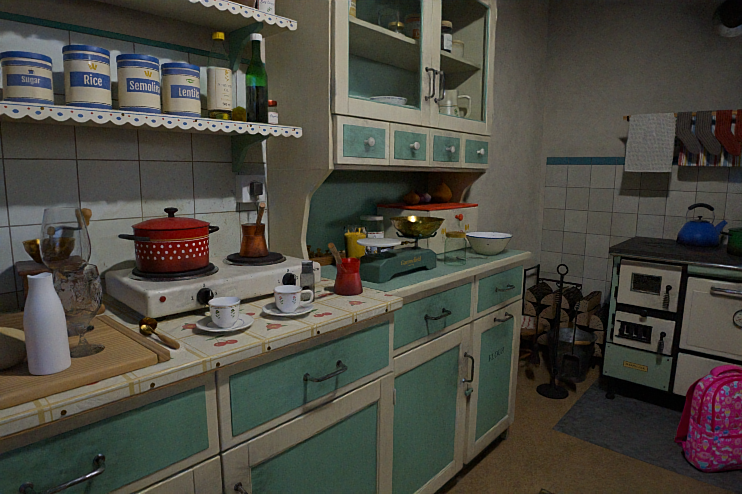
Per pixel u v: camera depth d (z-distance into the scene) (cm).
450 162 172.2
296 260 125.7
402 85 194.5
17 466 58.6
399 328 128.8
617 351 231.5
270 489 93.8
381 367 115.7
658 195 269.9
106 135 112.1
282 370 91.7
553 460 187.4
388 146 144.7
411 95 199.8
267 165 149.1
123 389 66.7
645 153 242.2
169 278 100.4
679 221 263.9
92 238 112.4
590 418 220.0
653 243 242.7
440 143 165.5
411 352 135.0
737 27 233.9
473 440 172.9
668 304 207.9
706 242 230.4
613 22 276.0
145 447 72.0
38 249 91.8
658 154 239.5
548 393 243.5
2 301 99.4
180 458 76.8
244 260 118.4
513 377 194.7
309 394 98.0
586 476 176.6
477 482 174.0
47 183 103.7
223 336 87.0
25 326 63.2
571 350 254.3
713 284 198.4
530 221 313.7
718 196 249.6
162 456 74.3
